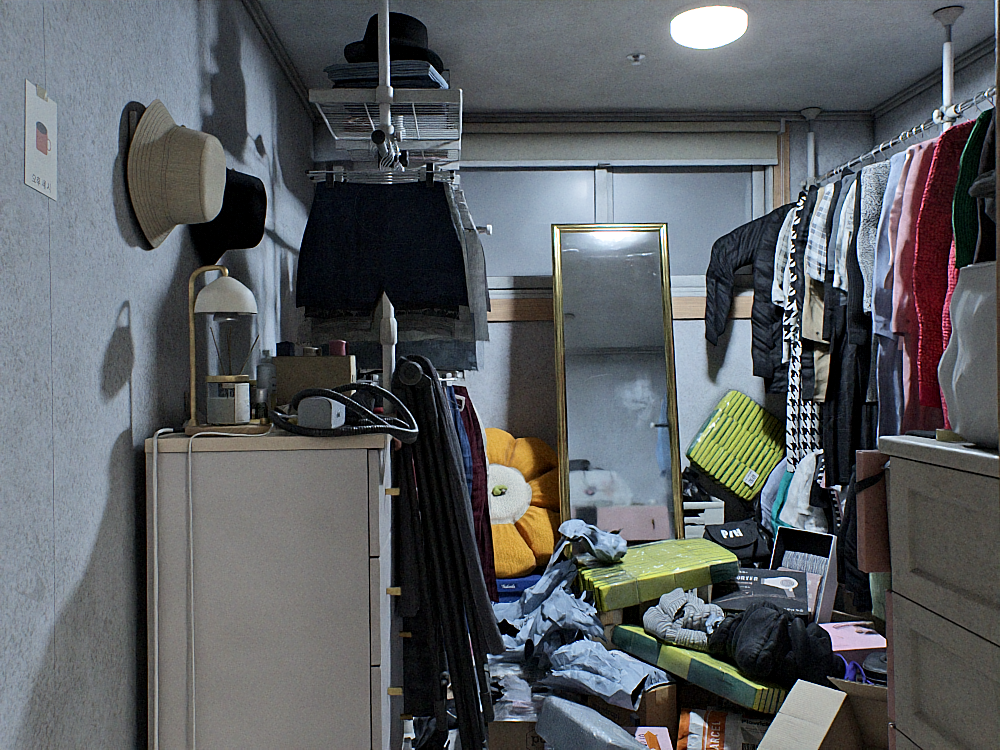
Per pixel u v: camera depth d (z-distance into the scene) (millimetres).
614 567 3204
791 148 4058
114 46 1648
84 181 1501
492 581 3366
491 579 3364
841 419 3236
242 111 2631
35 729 1310
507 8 2812
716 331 3865
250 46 2754
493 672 2908
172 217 1764
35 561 1311
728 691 2604
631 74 3472
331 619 1698
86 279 1501
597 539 3225
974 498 1177
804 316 3364
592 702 2922
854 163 3565
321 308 2221
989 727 1173
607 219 4073
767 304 3758
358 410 1718
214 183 1808
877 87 3706
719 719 2660
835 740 2429
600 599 3031
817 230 3298
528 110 3941
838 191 3215
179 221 1782
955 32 3104
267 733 1693
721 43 2913
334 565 1698
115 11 1657
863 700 2470
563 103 3843
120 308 1649
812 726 2428
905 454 1344
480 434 3360
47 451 1351
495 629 2079
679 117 4022
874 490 1500
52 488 1367
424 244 2224
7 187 1246
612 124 3950
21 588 1269
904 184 2734
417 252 2225
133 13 1750
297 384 2273
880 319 2818
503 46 3145
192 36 2141
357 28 2963
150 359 1805
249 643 1691
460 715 2126
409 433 1758
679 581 3083
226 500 1688
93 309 1528
